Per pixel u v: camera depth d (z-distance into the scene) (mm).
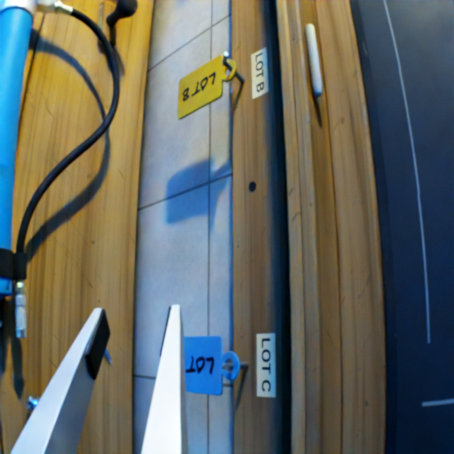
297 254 280
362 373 296
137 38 606
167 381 165
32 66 451
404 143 307
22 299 374
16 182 421
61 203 470
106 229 522
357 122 332
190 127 530
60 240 463
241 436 372
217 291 453
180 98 473
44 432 141
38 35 467
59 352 441
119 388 503
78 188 493
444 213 276
